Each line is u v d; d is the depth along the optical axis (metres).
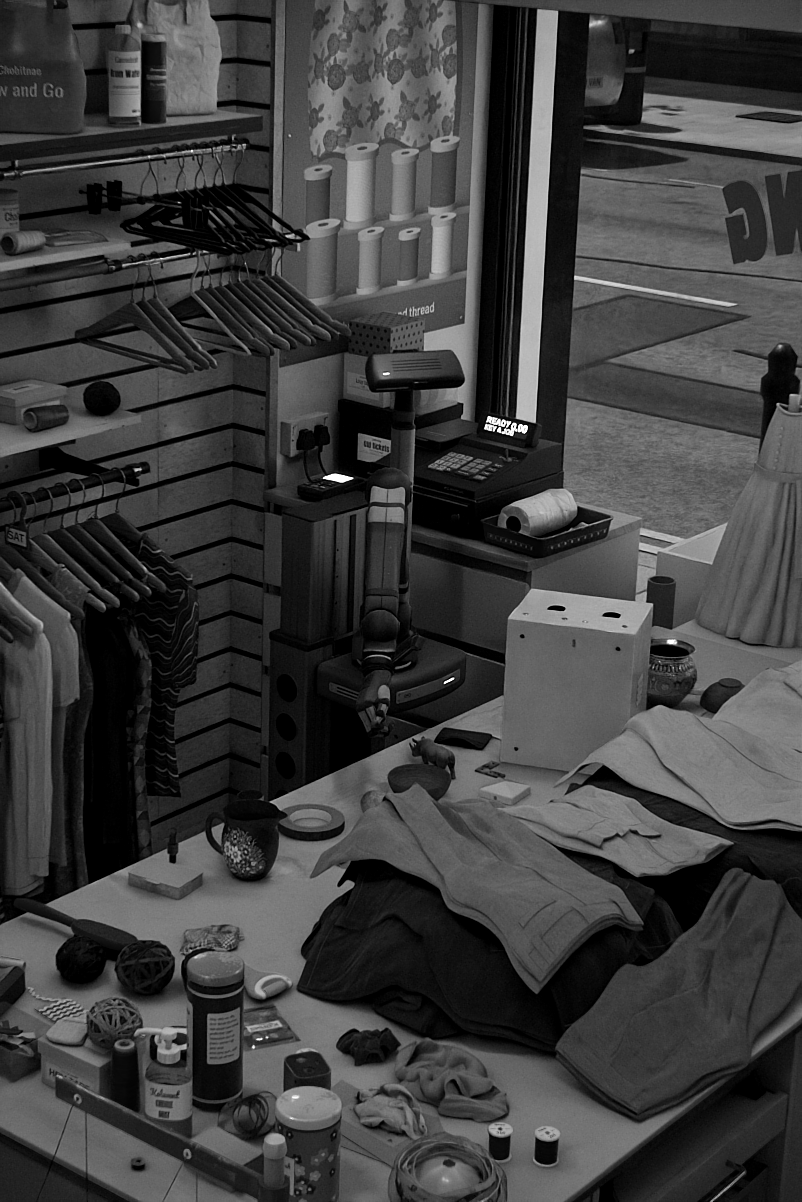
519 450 5.383
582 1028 3.323
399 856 3.589
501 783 4.288
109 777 4.967
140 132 4.798
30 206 4.949
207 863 3.971
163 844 5.804
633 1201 3.549
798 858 3.733
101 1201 3.100
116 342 5.257
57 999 3.489
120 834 5.000
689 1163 3.649
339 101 5.500
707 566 5.487
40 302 5.058
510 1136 3.116
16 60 4.604
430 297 5.974
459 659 4.906
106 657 4.878
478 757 4.469
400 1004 3.447
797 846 3.776
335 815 4.139
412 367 4.782
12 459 5.074
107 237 4.933
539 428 5.413
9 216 4.785
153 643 5.012
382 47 5.583
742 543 5.227
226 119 5.011
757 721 4.393
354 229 5.658
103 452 5.306
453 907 3.452
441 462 5.377
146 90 4.868
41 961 3.611
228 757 5.939
